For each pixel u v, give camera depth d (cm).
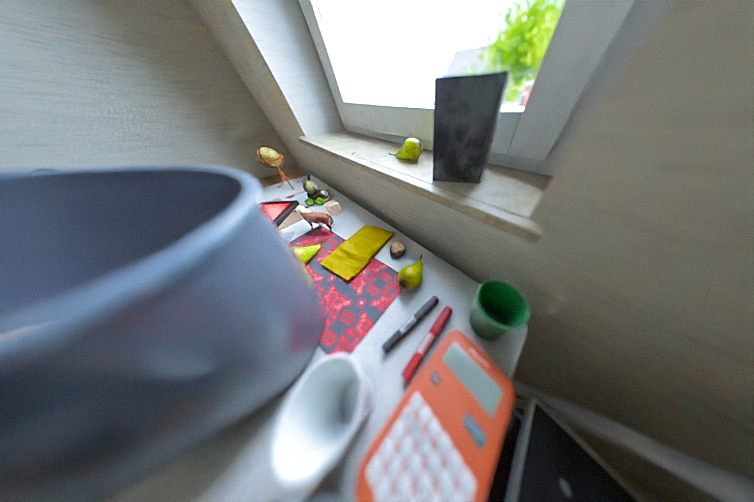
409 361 26.8
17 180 19.6
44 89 70.1
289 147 106.9
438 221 42.9
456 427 20.0
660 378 27.7
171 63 79.3
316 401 20.7
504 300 28.8
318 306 28.2
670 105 14.5
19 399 9.0
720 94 13.4
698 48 13.1
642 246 19.8
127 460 13.4
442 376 23.1
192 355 13.0
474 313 27.5
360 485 17.9
